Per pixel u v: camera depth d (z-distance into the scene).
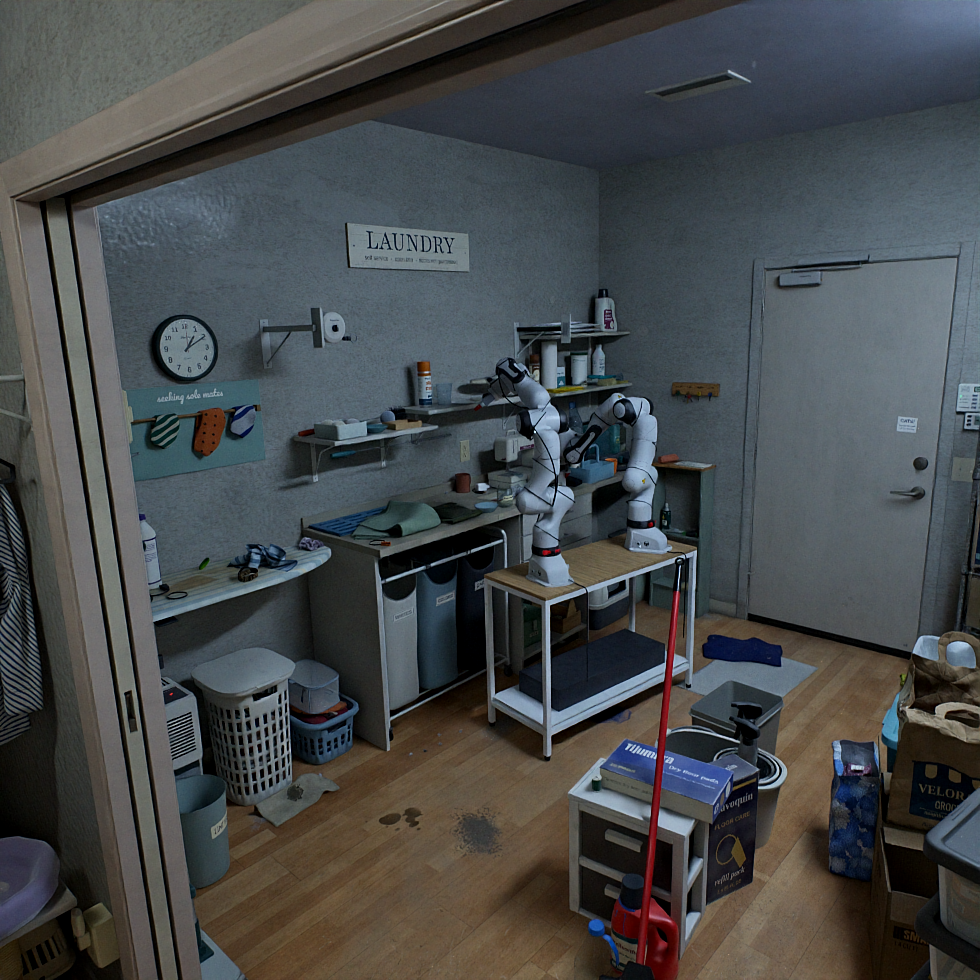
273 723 2.922
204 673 2.909
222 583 2.765
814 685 3.744
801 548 4.263
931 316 3.625
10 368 1.609
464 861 2.596
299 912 2.391
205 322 2.953
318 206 3.256
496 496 3.908
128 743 1.707
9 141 1.374
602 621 4.476
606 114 3.416
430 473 3.959
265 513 3.263
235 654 3.070
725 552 4.582
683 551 3.530
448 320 3.909
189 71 0.903
